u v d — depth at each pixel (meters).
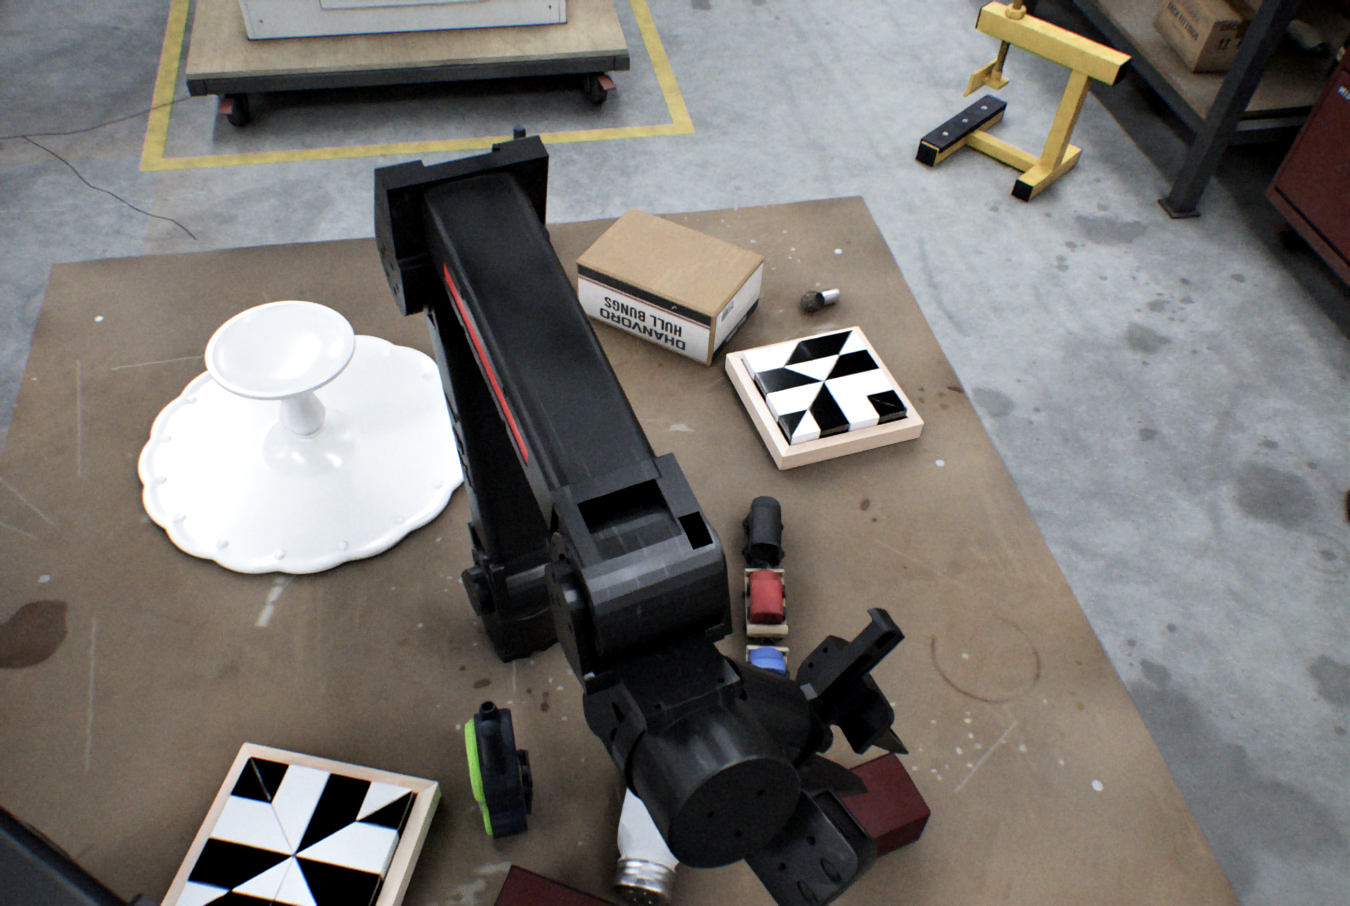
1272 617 1.875
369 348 1.078
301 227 2.476
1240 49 2.358
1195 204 2.627
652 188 2.637
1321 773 1.687
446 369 0.652
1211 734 1.722
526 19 2.774
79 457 0.979
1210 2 2.573
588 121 2.819
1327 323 2.399
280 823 0.734
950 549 0.950
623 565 0.451
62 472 0.966
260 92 2.839
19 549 0.910
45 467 0.969
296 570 0.899
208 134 2.703
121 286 1.133
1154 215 2.641
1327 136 2.307
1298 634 1.855
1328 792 1.667
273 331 0.926
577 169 2.676
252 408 1.018
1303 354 2.328
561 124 2.804
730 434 1.031
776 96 2.937
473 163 0.548
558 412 0.489
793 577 0.923
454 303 0.552
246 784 0.751
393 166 0.540
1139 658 1.810
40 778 0.781
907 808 0.738
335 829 0.732
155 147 2.657
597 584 0.446
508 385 0.496
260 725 0.814
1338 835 1.623
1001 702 0.853
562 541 0.463
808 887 0.488
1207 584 1.916
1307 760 1.700
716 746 0.443
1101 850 0.778
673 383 1.074
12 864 0.374
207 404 1.019
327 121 2.765
